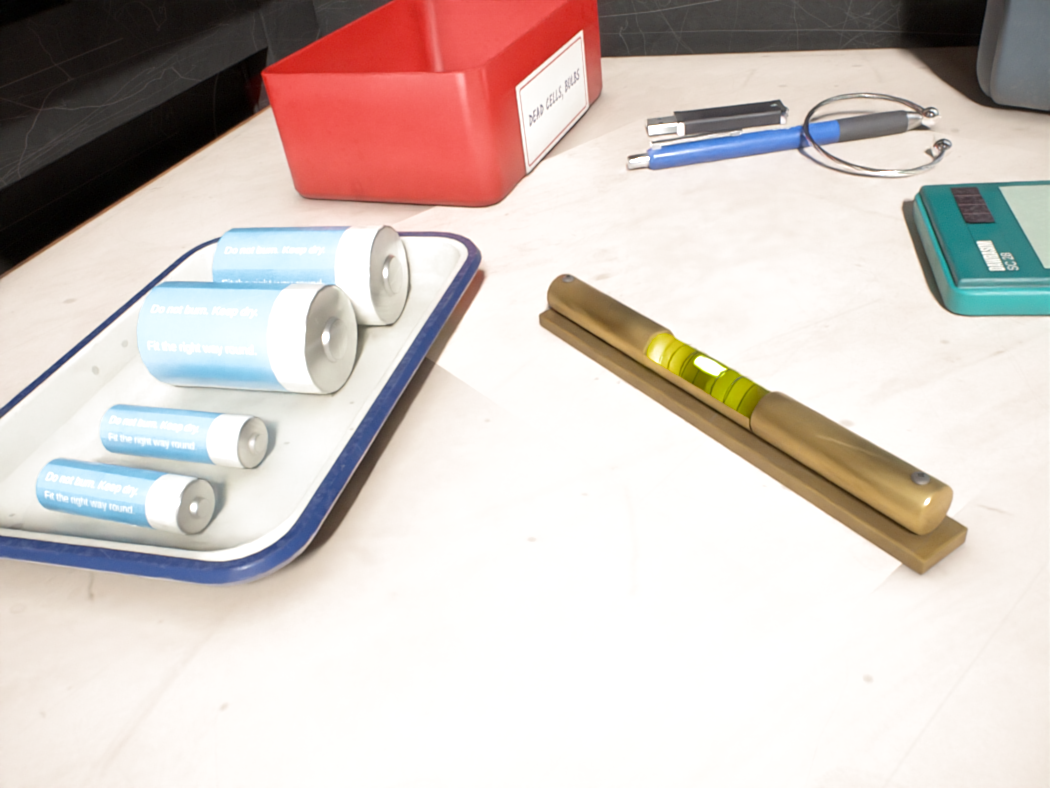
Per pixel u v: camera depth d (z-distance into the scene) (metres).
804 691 0.177
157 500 0.225
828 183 0.368
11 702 0.199
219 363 0.269
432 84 0.360
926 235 0.307
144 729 0.189
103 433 0.257
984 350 0.262
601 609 0.200
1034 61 0.382
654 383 0.260
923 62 0.476
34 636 0.215
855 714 0.172
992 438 0.230
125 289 0.368
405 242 0.327
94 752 0.186
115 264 0.390
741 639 0.189
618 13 0.548
